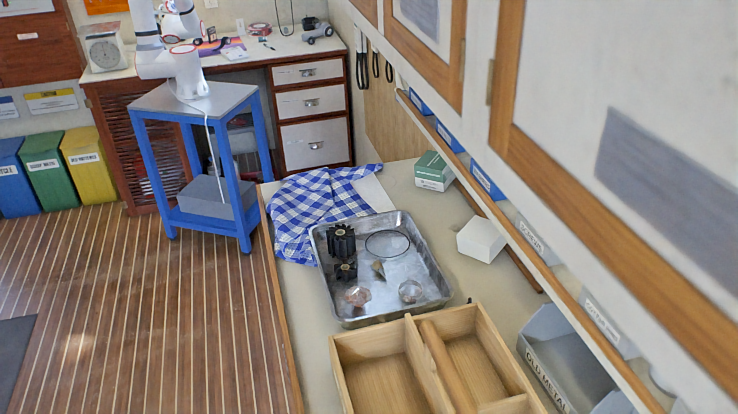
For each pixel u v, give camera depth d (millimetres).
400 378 951
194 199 2684
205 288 2512
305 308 1113
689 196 336
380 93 2302
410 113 1381
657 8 339
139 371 2131
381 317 1053
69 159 2953
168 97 2459
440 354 771
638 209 387
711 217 324
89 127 3095
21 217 3054
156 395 2035
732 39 291
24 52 2804
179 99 2415
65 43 2834
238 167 3421
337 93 2949
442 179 1415
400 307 1049
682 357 367
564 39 441
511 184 573
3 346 2257
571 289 828
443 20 683
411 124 1948
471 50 609
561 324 1003
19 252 2789
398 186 1479
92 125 3218
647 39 352
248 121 3264
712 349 340
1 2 2671
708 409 352
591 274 457
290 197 1414
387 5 893
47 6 2733
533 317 966
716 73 305
